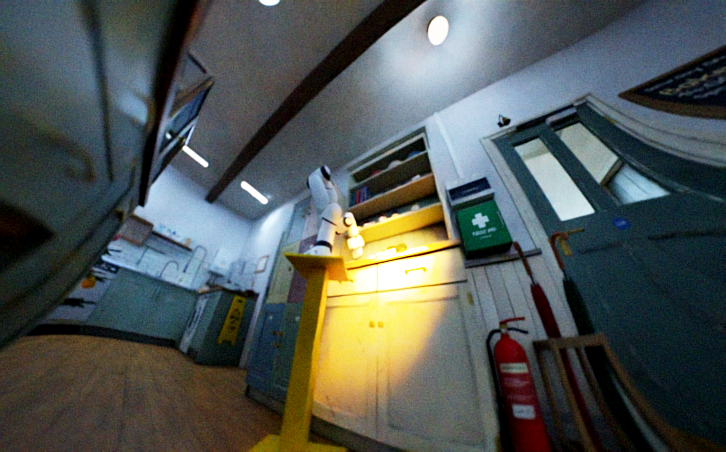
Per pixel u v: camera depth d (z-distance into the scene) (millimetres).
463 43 1607
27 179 209
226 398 1099
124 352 1448
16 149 183
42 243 304
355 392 815
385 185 1926
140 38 226
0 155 179
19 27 139
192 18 271
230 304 2344
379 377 781
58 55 161
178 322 2530
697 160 709
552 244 747
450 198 1451
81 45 169
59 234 322
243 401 1115
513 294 951
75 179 275
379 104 2192
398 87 2017
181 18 268
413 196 1609
